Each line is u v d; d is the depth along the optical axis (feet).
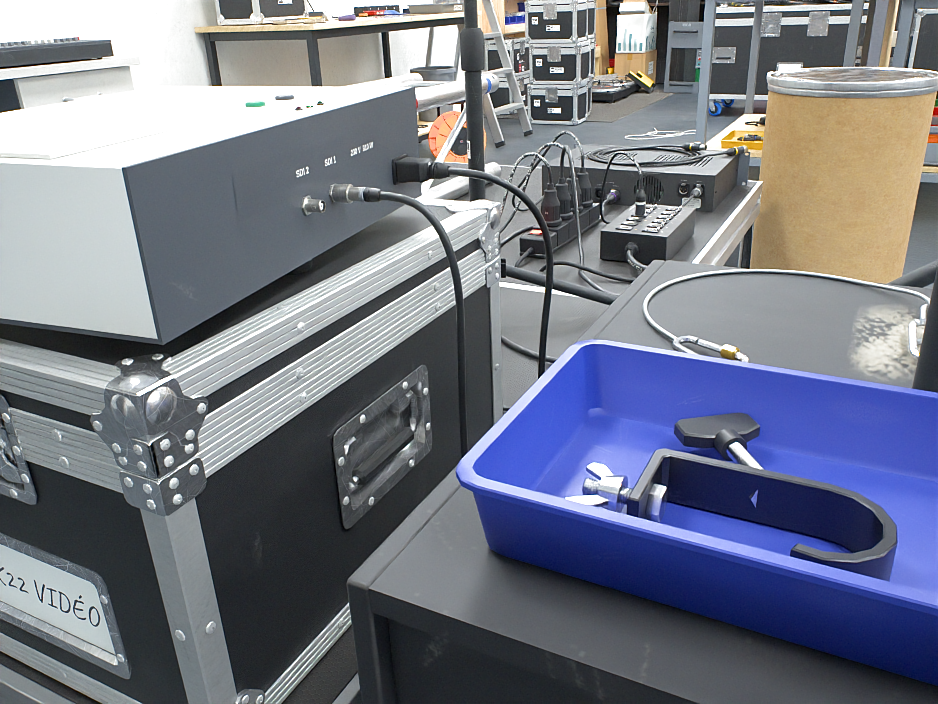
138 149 1.506
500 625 1.190
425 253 2.220
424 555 1.346
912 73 6.816
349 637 2.164
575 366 1.680
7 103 7.921
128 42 11.207
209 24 12.440
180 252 1.489
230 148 1.593
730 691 1.062
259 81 13.592
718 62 18.618
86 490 1.619
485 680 1.289
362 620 1.316
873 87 6.298
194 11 12.144
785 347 2.057
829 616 1.071
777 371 1.566
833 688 1.060
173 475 1.504
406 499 2.355
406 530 1.411
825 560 1.133
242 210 1.651
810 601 1.073
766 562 1.053
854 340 2.080
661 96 22.980
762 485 1.339
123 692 1.893
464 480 1.258
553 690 1.223
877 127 6.436
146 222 1.398
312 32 11.334
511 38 20.644
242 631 1.772
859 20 9.876
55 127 1.760
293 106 2.029
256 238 1.709
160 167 1.415
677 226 5.038
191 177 1.495
